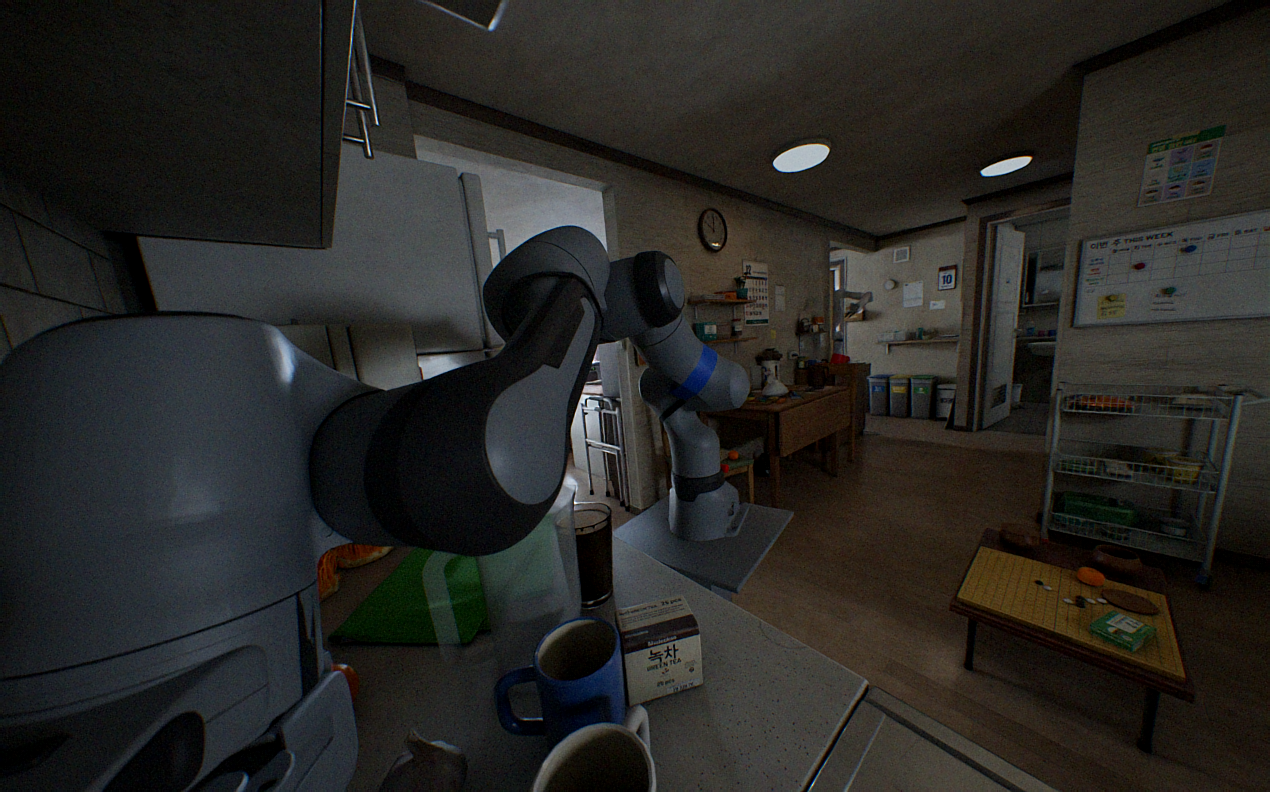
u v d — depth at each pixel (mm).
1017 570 1378
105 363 137
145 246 714
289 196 590
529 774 303
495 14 134
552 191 2708
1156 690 991
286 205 621
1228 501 1678
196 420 149
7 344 404
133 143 430
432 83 1557
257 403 167
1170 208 1661
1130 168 1721
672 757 307
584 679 282
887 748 304
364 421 188
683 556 775
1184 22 1542
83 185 510
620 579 545
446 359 1065
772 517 909
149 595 136
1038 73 1807
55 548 126
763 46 1499
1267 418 1574
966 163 2796
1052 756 1021
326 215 677
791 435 2373
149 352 144
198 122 403
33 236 484
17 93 345
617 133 2033
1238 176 1531
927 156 2624
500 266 370
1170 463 1602
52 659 123
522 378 208
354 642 463
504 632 459
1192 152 1598
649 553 796
